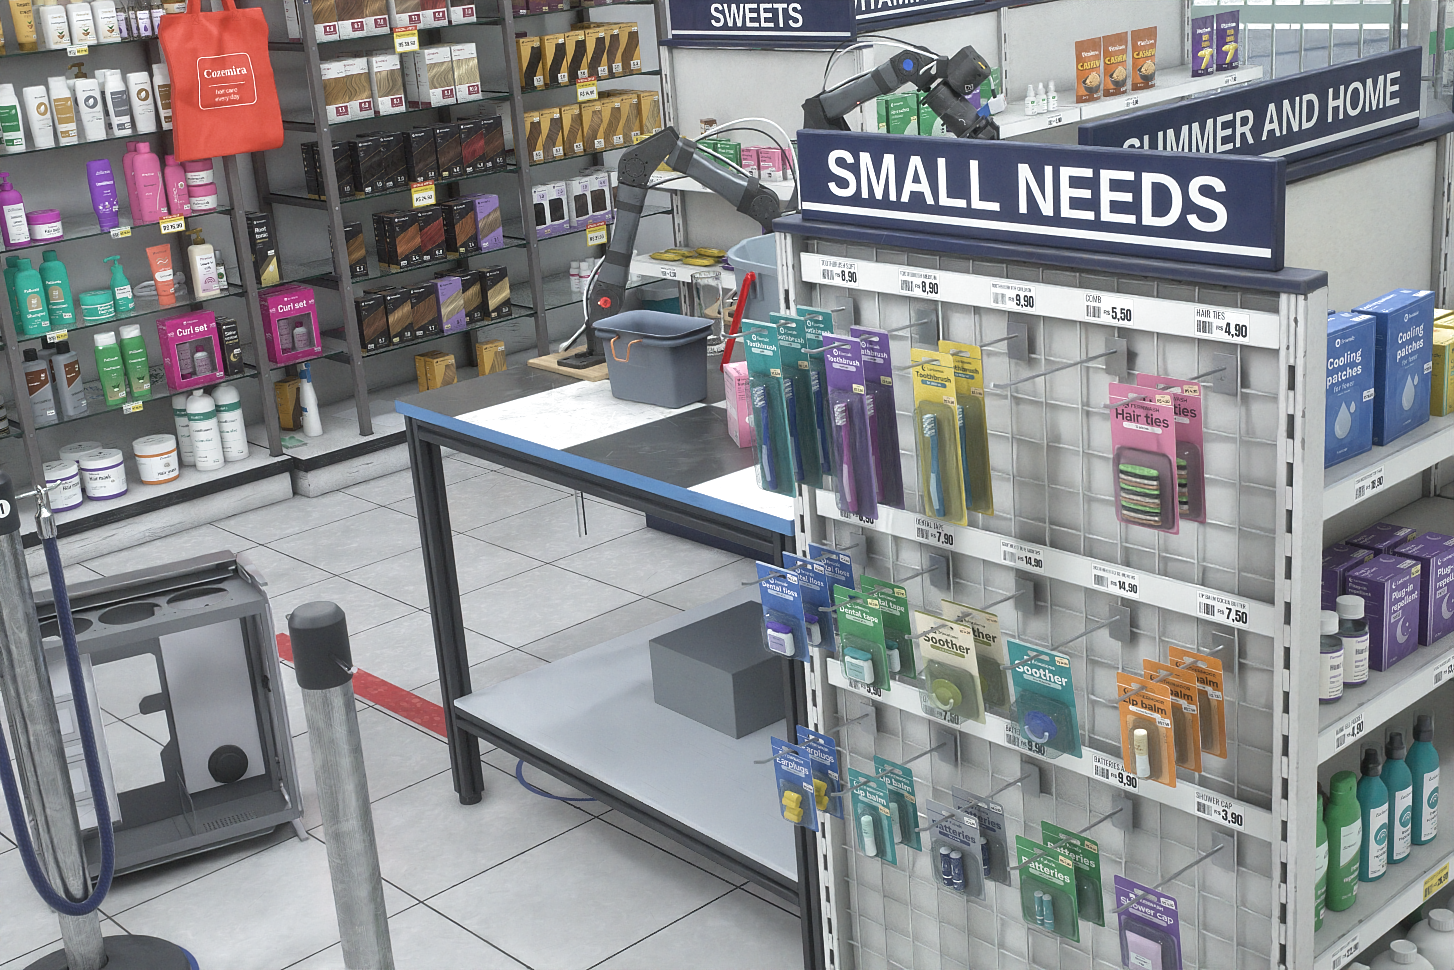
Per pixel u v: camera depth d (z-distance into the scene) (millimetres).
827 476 2433
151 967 3201
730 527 2842
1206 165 1867
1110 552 2116
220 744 3713
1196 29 5563
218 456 5668
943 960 2519
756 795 3192
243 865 3586
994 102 3543
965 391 2067
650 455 3048
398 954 3242
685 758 3345
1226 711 2055
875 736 2500
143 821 3695
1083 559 2125
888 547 2383
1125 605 2120
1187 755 1979
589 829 3612
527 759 3498
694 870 3433
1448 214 2685
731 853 3053
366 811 2320
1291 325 1834
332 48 6080
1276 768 1990
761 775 3260
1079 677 2201
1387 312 2155
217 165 5884
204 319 5541
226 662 3676
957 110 3577
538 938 3255
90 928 3138
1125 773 2164
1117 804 2192
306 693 2258
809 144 2269
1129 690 1943
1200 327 1925
